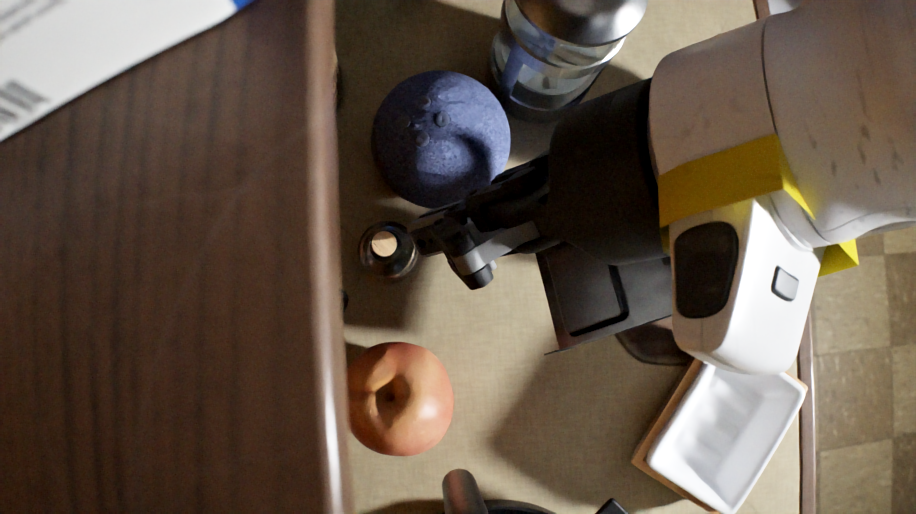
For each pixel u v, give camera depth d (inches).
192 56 4.21
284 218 4.16
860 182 7.41
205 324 4.08
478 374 19.80
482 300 19.98
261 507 4.01
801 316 9.31
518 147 20.41
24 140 4.10
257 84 4.22
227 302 4.10
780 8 27.59
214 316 4.09
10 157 4.09
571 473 19.71
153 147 4.15
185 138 4.16
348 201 20.00
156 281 4.08
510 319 19.98
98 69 3.96
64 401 3.98
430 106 16.82
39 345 4.00
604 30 13.95
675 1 21.12
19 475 3.92
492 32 20.67
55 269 4.05
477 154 17.15
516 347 19.92
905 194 7.15
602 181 10.01
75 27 3.38
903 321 57.53
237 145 4.18
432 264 19.98
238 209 4.15
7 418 3.95
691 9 21.13
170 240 4.11
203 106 4.19
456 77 17.50
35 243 4.05
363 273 19.86
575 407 19.87
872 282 57.63
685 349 8.40
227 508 3.99
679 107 8.71
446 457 19.55
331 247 4.41
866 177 7.32
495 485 19.56
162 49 4.20
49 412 3.97
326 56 4.48
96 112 4.15
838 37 7.24
